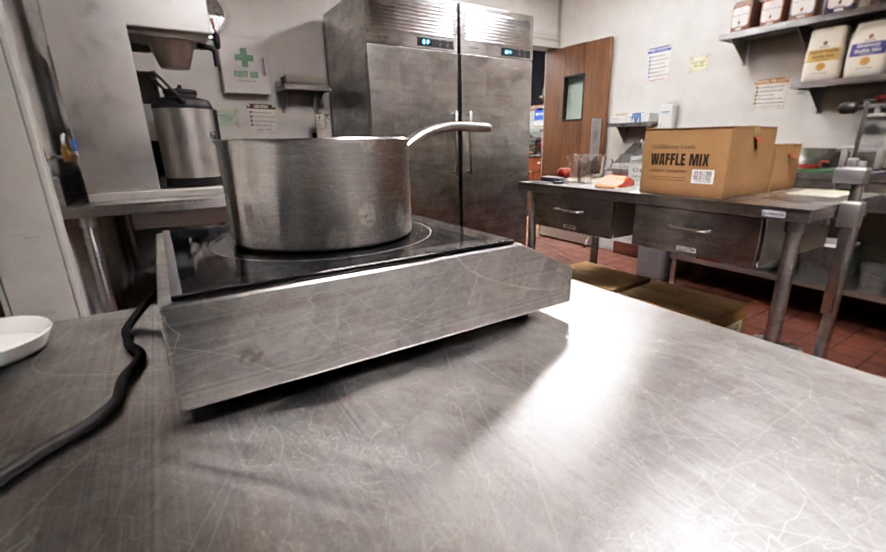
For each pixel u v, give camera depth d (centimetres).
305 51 337.5
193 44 173.0
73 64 146.8
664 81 375.4
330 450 28.5
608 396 34.1
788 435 29.3
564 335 44.8
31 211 132.2
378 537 22.1
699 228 148.3
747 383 35.6
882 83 265.4
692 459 27.2
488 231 370.1
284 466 27.1
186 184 177.2
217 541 22.0
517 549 21.4
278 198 37.7
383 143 40.1
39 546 21.9
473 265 41.0
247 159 37.3
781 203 133.4
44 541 22.2
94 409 33.3
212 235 48.2
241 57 305.4
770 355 40.1
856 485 25.0
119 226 300.3
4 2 133.8
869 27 250.4
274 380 33.2
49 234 135.6
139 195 164.9
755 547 21.3
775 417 31.2
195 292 29.6
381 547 21.6
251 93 314.9
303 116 347.7
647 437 29.3
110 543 22.0
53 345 44.1
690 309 173.8
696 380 36.1
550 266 46.8
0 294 133.2
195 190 174.4
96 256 155.1
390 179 41.7
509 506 23.9
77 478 26.3
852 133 280.7
